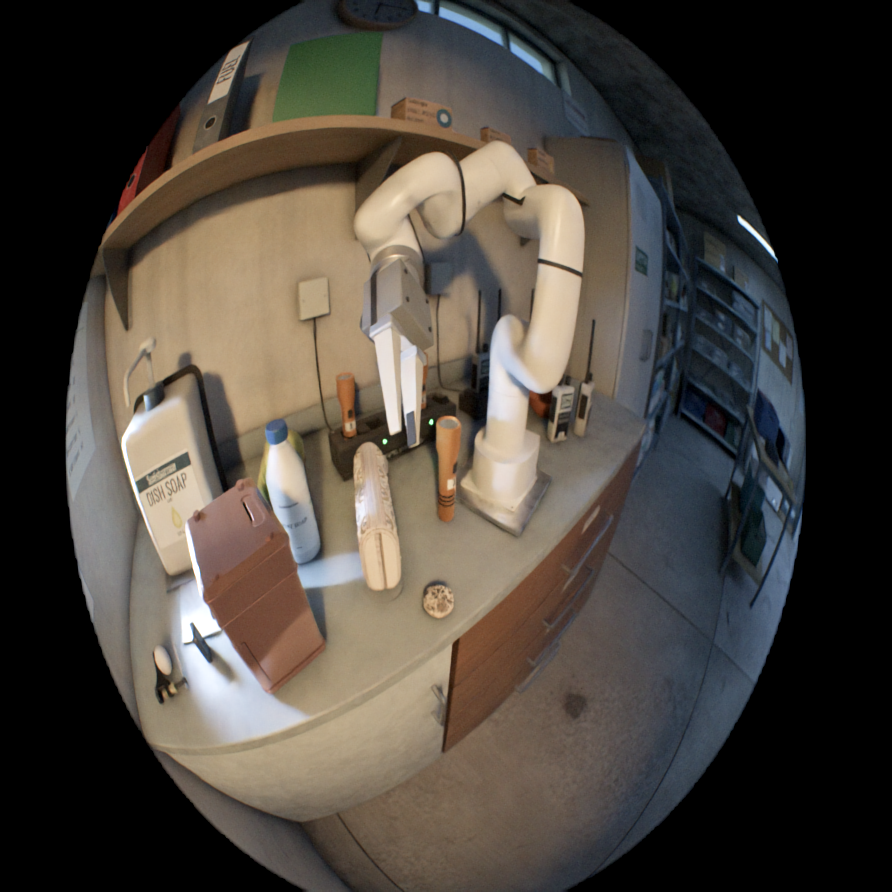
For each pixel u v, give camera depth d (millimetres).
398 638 404
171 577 385
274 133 297
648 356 1254
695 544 1567
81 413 150
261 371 690
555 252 359
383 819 643
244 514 298
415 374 363
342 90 381
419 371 374
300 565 490
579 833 455
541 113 893
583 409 798
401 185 340
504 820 630
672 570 1456
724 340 2432
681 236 1695
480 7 466
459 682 554
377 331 331
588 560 912
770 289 1033
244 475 671
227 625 231
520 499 611
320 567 492
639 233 878
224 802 207
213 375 599
